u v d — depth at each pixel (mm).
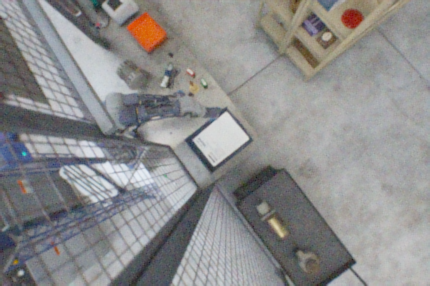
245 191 2219
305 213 1640
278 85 2486
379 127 2306
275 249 1632
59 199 2305
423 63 2330
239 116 1541
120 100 1061
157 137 1588
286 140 2404
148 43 1684
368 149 2293
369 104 2347
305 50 2262
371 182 2249
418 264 2097
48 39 770
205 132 1337
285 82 2481
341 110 2375
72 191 2572
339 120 2364
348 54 2438
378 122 2314
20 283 1562
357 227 2212
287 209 1658
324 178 2311
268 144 2421
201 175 1521
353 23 1532
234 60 2579
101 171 1415
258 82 2516
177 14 2736
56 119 527
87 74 1716
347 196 2261
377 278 2127
